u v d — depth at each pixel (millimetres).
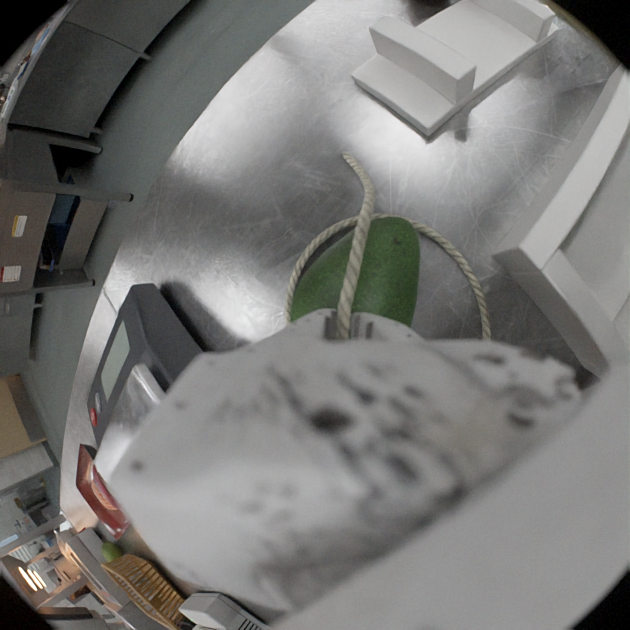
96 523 463
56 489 3434
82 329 1771
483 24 101
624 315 98
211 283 213
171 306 231
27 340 2106
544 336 139
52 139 1083
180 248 220
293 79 167
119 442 192
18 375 2955
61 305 1898
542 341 139
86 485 407
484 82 116
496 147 132
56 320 1981
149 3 798
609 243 99
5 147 691
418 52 103
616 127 61
